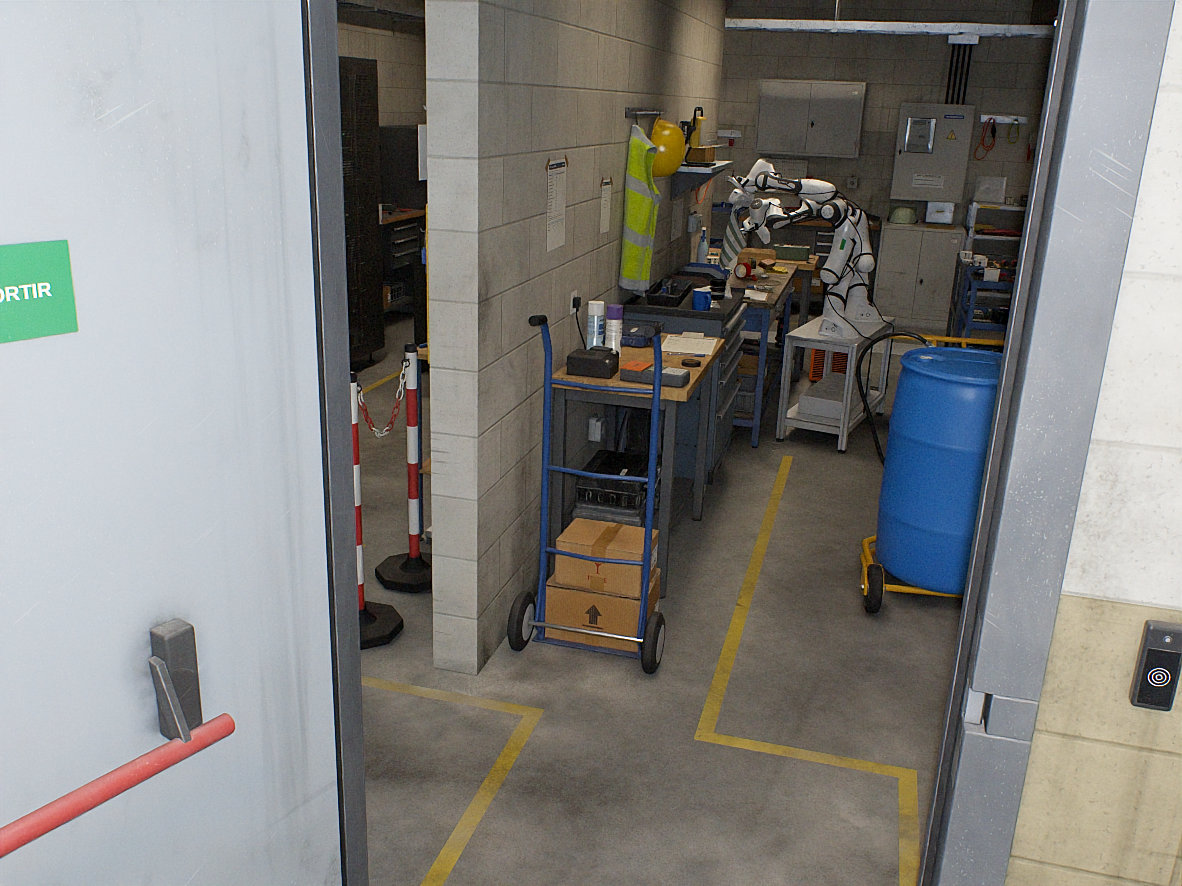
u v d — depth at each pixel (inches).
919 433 146.39
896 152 350.02
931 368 145.76
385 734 118.08
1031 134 345.84
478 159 111.46
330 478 62.97
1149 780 52.74
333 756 63.98
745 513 186.53
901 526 151.40
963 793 55.10
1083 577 50.64
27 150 41.78
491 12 110.23
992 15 340.95
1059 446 48.69
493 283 120.25
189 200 48.14
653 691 128.91
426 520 177.75
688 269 235.61
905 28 306.16
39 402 44.31
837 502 193.56
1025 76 343.59
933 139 345.83
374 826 103.23
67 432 45.61
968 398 141.52
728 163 229.55
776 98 354.34
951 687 56.95
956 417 142.62
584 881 97.10
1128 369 47.39
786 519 184.57
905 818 107.57
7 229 41.78
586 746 117.40
